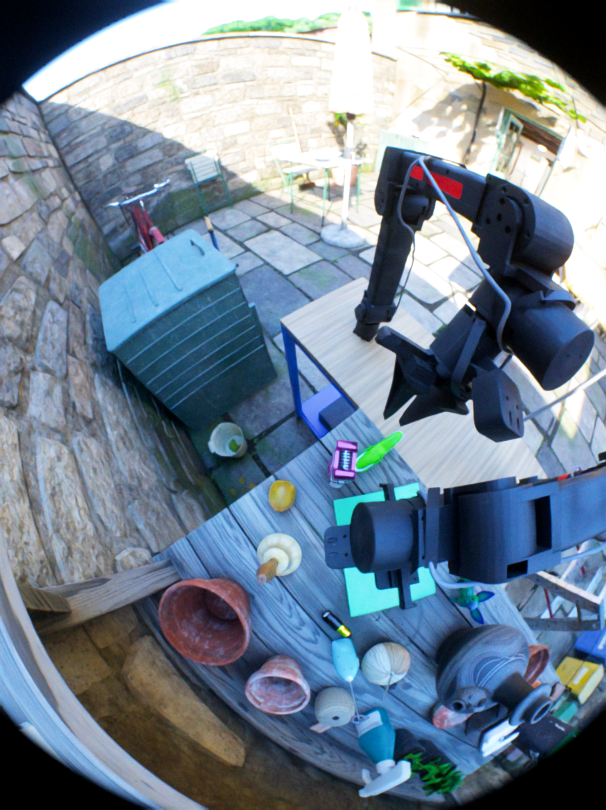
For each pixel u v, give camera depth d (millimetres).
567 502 95
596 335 1649
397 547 155
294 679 233
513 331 140
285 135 2011
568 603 714
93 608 161
